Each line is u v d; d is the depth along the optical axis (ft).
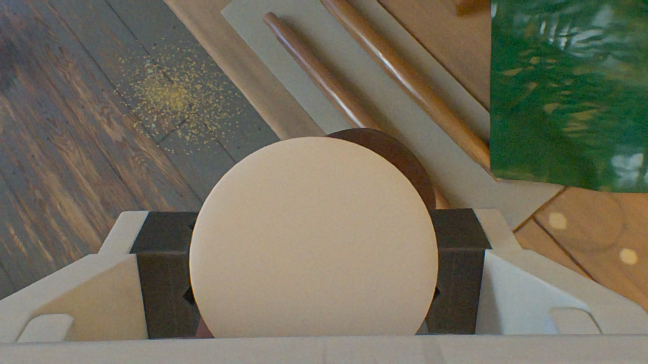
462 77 1.991
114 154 5.568
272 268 0.320
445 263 0.341
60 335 0.266
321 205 0.325
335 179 0.327
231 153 5.304
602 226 1.801
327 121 2.049
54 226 5.555
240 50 2.201
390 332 0.320
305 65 2.040
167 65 5.635
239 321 0.316
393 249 0.325
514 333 0.331
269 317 0.317
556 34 1.921
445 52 2.022
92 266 0.319
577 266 1.795
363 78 2.051
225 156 5.311
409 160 0.670
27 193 5.693
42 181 5.683
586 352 0.222
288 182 0.326
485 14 2.017
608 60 1.854
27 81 5.956
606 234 1.794
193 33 2.262
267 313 0.317
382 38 2.006
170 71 5.614
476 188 1.889
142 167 5.475
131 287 0.334
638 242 1.771
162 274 0.339
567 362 0.215
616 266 1.771
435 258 0.326
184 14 2.286
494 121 1.886
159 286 0.343
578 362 0.215
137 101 5.628
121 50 5.783
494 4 1.986
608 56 1.850
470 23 2.022
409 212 0.328
